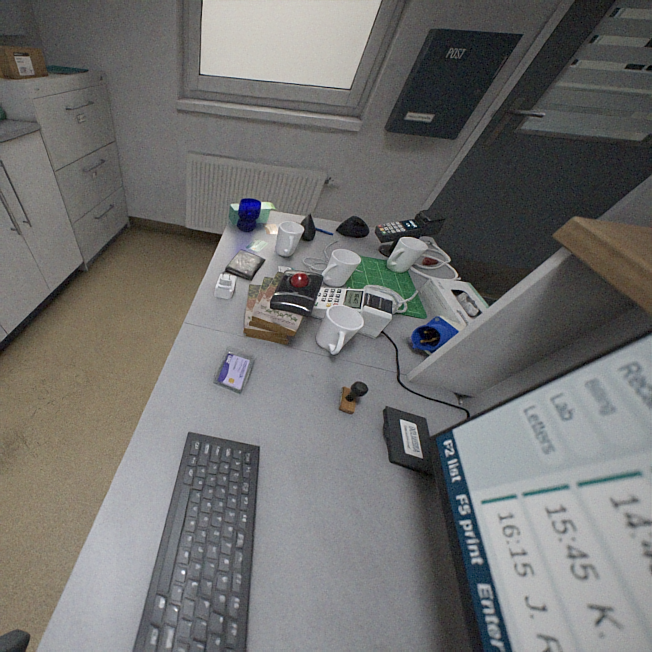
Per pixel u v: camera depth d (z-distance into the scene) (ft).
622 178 4.783
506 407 0.938
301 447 1.612
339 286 2.665
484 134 4.837
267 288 2.250
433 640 1.112
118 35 5.190
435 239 6.287
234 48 5.192
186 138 6.157
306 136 5.555
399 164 5.488
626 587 0.570
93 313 5.689
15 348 4.981
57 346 5.062
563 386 0.793
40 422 4.088
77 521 3.299
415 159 5.365
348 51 4.841
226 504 1.327
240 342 2.140
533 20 3.897
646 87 4.064
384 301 2.226
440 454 1.150
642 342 0.661
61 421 4.115
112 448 3.890
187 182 6.572
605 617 0.585
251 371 1.960
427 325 2.013
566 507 0.703
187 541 1.232
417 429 1.671
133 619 1.108
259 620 1.125
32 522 3.269
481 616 0.815
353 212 6.360
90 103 5.234
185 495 1.359
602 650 0.575
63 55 5.642
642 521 0.577
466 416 1.932
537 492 0.774
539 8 3.815
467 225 5.917
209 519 1.301
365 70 4.901
